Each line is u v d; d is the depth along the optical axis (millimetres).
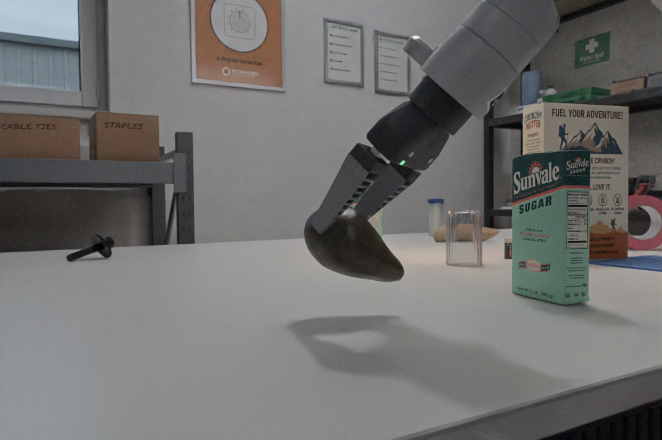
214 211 2298
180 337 457
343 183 477
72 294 678
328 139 2574
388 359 388
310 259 1061
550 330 469
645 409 306
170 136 2199
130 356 401
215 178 2298
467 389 325
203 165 2270
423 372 358
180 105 2217
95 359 395
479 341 434
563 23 2856
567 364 372
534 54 450
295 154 2487
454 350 409
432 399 309
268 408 298
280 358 393
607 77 2639
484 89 448
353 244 510
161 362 386
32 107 1923
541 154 601
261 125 2399
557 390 322
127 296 660
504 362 378
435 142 494
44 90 2047
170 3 2188
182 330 482
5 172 1449
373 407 298
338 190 483
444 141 510
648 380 346
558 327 479
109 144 1696
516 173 643
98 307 592
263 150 2406
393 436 261
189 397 316
